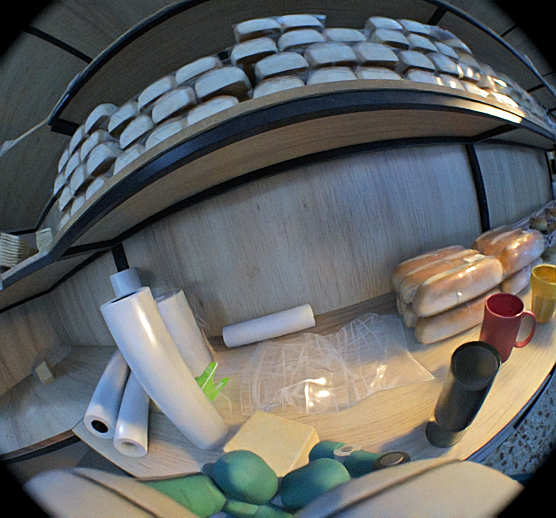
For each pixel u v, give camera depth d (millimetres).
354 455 60
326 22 299
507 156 356
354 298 564
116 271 633
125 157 254
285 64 206
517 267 193
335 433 198
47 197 564
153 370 179
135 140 254
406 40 153
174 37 257
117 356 445
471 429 86
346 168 494
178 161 231
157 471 147
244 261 573
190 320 436
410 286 330
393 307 460
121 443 159
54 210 628
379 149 430
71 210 288
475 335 220
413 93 172
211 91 220
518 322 110
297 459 146
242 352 495
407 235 511
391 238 518
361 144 429
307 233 541
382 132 360
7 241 195
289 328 498
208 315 621
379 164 479
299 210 530
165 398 183
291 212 534
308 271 561
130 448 171
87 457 393
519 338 128
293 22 177
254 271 576
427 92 167
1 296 213
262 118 209
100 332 728
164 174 251
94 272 653
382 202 501
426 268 318
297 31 184
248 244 562
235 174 457
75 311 737
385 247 525
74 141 241
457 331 250
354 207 513
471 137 355
